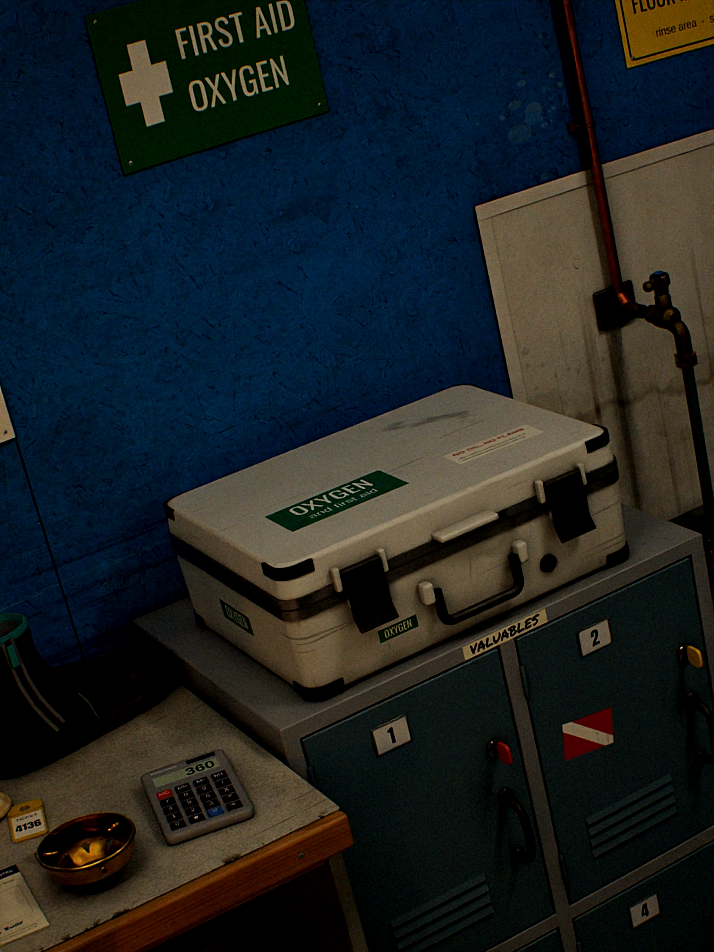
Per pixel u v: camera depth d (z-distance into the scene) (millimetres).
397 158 2413
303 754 2037
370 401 2488
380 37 2351
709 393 2802
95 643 2360
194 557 2205
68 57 2135
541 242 2566
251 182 2309
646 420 2749
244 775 2004
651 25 2570
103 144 2189
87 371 2258
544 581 2177
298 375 2419
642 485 2777
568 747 2240
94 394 2271
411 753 2116
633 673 2267
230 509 2181
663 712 2311
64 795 2041
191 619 2337
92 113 2171
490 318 2557
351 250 2412
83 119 2167
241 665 2183
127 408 2300
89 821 1899
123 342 2273
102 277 2235
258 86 2275
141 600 2380
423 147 2429
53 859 1872
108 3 2143
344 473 2215
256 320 2365
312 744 2039
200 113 2243
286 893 2130
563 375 2645
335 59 2325
